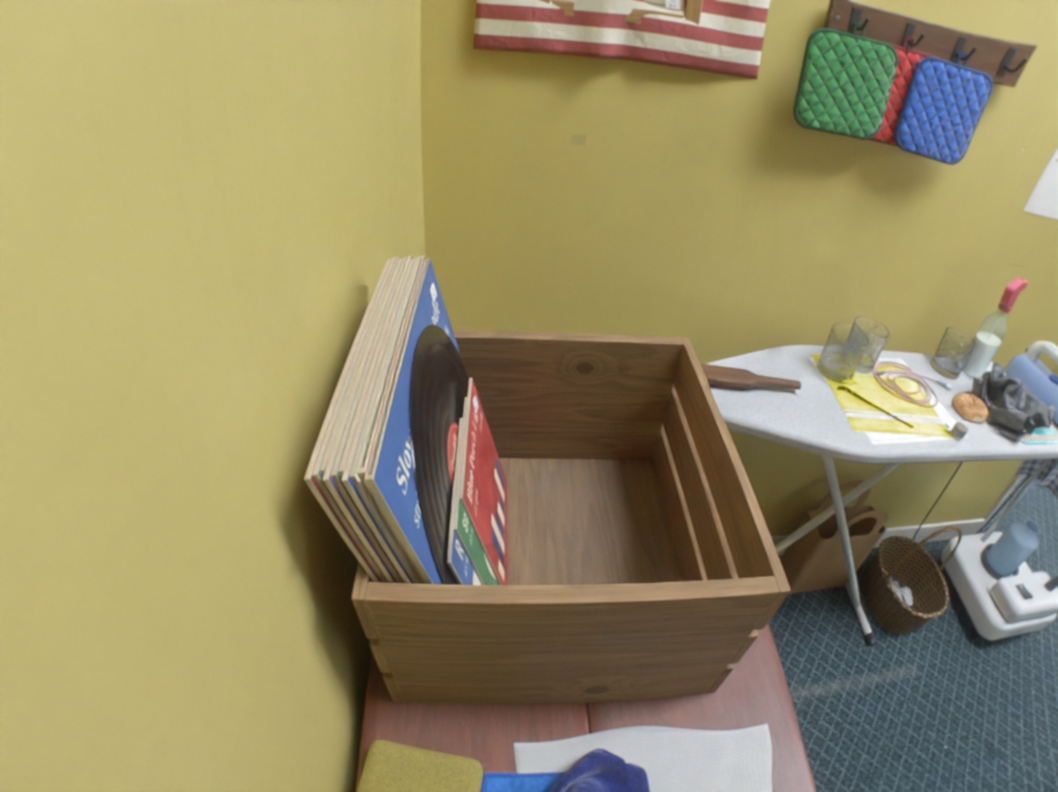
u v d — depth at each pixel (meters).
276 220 0.339
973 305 1.185
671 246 1.078
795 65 0.841
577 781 0.465
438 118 0.893
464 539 0.494
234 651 0.279
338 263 0.491
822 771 1.232
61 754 0.140
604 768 0.476
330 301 0.474
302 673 0.389
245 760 0.271
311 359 0.430
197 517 0.250
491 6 0.759
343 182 0.484
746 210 1.030
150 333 0.206
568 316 1.173
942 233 1.058
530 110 0.894
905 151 0.939
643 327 1.200
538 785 0.467
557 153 0.948
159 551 0.212
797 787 0.468
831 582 1.669
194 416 0.249
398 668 0.468
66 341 0.152
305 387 0.418
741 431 0.984
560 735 0.512
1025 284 1.027
